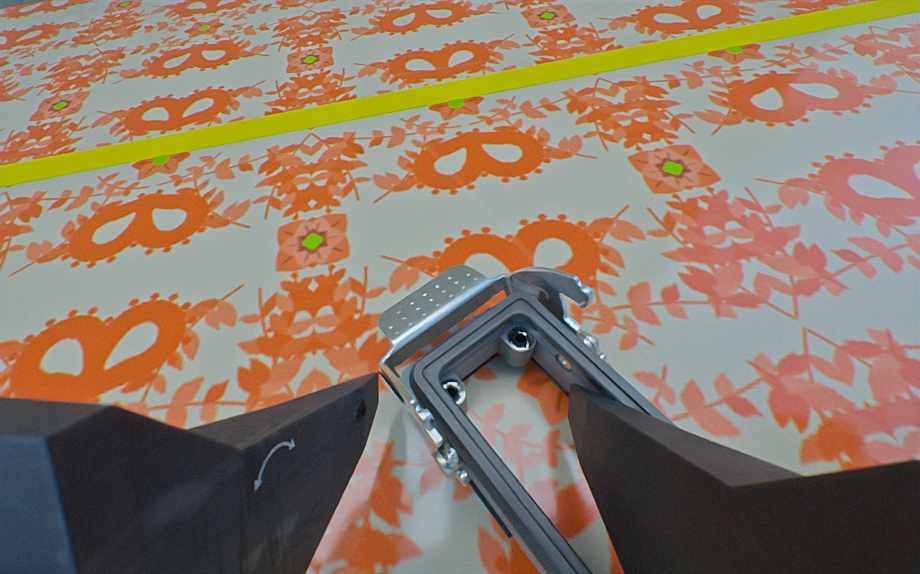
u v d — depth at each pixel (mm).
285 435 64
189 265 165
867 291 133
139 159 209
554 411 119
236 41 280
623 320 134
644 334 131
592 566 98
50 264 172
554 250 153
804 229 149
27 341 150
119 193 195
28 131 235
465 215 167
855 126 178
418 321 113
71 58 287
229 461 52
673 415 116
